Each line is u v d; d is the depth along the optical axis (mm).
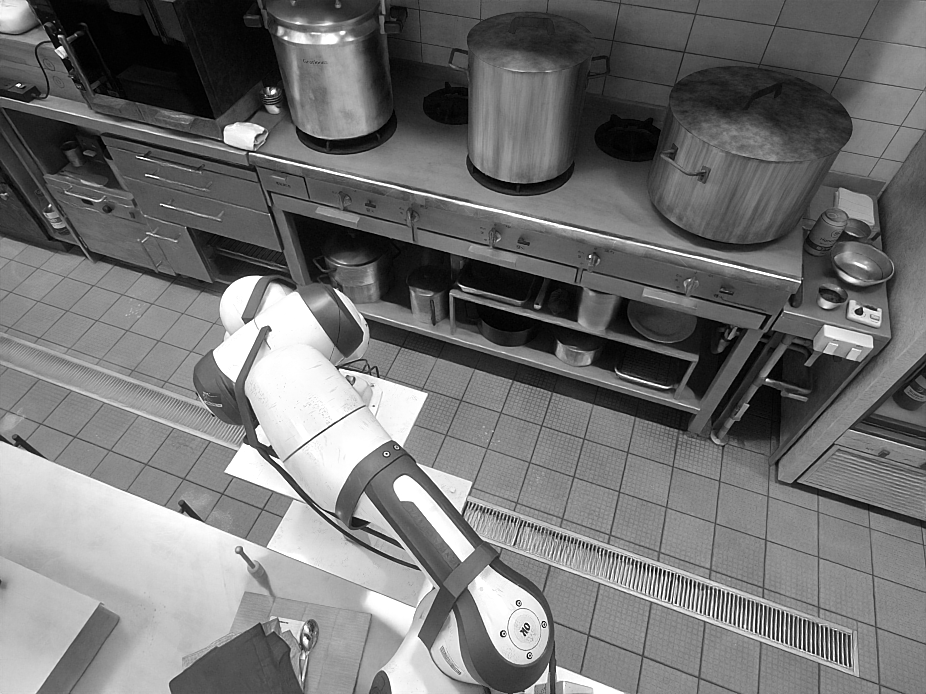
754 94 1271
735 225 1347
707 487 1897
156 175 1930
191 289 2449
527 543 1843
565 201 1544
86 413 2079
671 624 1646
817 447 1694
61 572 962
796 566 1742
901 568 1738
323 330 707
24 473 1071
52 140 2187
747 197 1285
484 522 1885
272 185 1766
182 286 2460
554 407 2087
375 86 1580
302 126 1649
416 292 1977
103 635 890
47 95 1839
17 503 1036
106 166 2255
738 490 1891
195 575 958
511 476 1924
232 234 2029
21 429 2041
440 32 1832
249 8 1654
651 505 1861
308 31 1424
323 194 1720
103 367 2204
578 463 1953
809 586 1707
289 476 653
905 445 1566
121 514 1023
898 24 1415
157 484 1912
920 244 1405
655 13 1581
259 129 1690
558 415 2066
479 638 525
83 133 2147
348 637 897
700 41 1594
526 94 1338
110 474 1934
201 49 1529
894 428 1577
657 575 1728
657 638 1624
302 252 2041
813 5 1446
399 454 593
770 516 1837
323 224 2220
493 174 1537
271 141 1719
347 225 1798
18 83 1852
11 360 2225
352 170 1631
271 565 968
